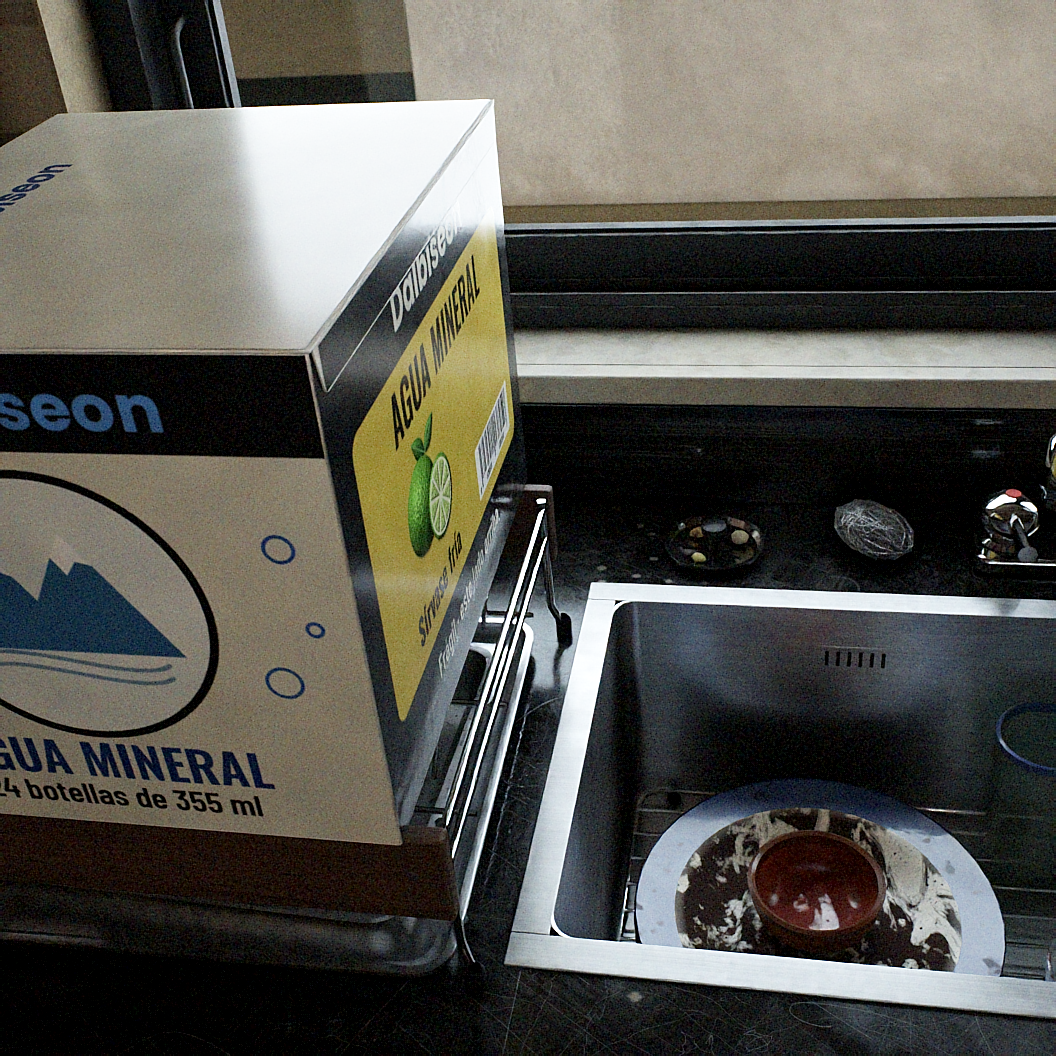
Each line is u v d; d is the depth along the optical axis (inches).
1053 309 43.35
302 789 25.37
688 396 43.13
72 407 21.09
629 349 44.95
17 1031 28.94
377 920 29.65
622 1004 28.30
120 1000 29.43
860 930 34.97
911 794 43.05
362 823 25.62
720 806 40.67
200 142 30.31
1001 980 27.96
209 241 24.30
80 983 29.93
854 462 43.61
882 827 39.51
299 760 24.91
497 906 30.89
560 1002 28.47
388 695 24.51
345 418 21.56
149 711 24.88
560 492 46.39
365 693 23.58
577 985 28.81
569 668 38.30
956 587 40.19
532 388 44.00
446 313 27.90
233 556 22.29
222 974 29.83
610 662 39.77
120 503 22.06
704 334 45.52
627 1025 27.84
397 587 24.88
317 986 29.33
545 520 37.23
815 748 42.71
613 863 40.79
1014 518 39.18
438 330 27.29
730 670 41.59
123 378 20.59
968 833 41.58
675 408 43.65
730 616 40.44
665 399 43.34
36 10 40.65
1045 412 41.38
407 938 30.10
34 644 24.39
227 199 26.42
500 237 33.03
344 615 22.60
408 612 25.69
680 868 38.75
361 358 22.30
